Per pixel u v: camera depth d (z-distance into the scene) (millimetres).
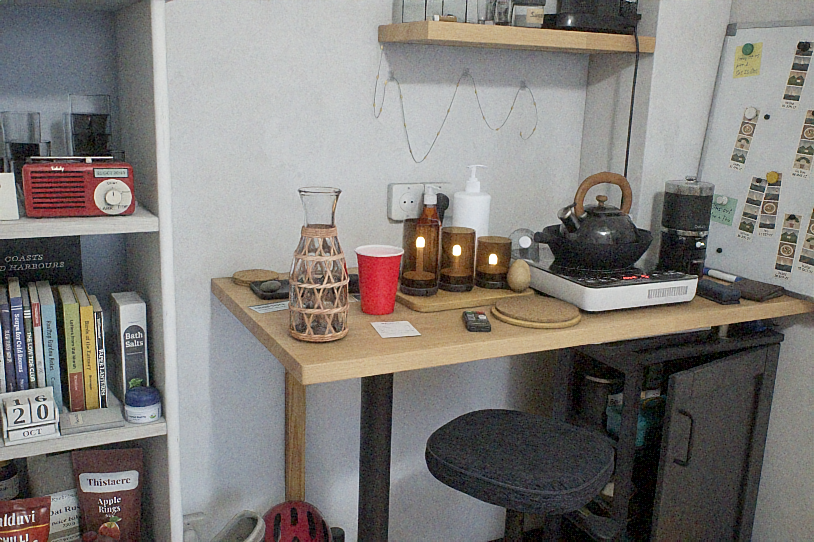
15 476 1553
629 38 1841
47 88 1523
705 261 2002
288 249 1838
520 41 1712
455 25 1635
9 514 1419
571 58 2070
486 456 1501
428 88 1905
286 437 1930
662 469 1678
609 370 1939
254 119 1734
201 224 1734
